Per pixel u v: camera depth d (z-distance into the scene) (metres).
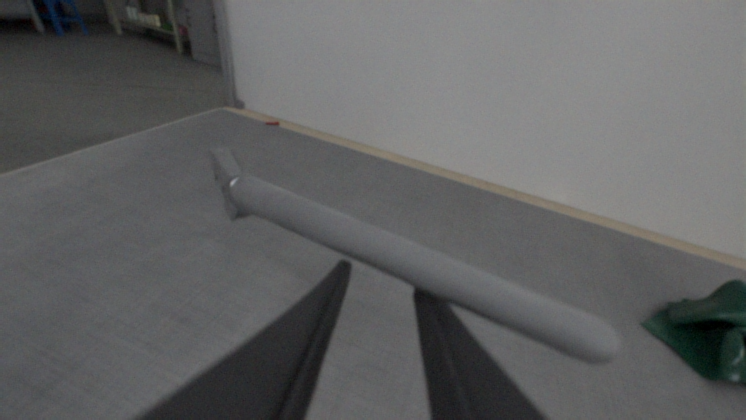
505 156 0.631
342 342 0.313
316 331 0.058
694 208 0.566
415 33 0.569
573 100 0.541
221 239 0.401
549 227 0.558
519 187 0.655
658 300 0.445
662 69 0.480
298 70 0.685
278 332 0.052
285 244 0.413
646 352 0.365
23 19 3.896
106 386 0.249
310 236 0.115
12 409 0.228
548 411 0.290
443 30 0.552
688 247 0.584
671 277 0.495
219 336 0.297
